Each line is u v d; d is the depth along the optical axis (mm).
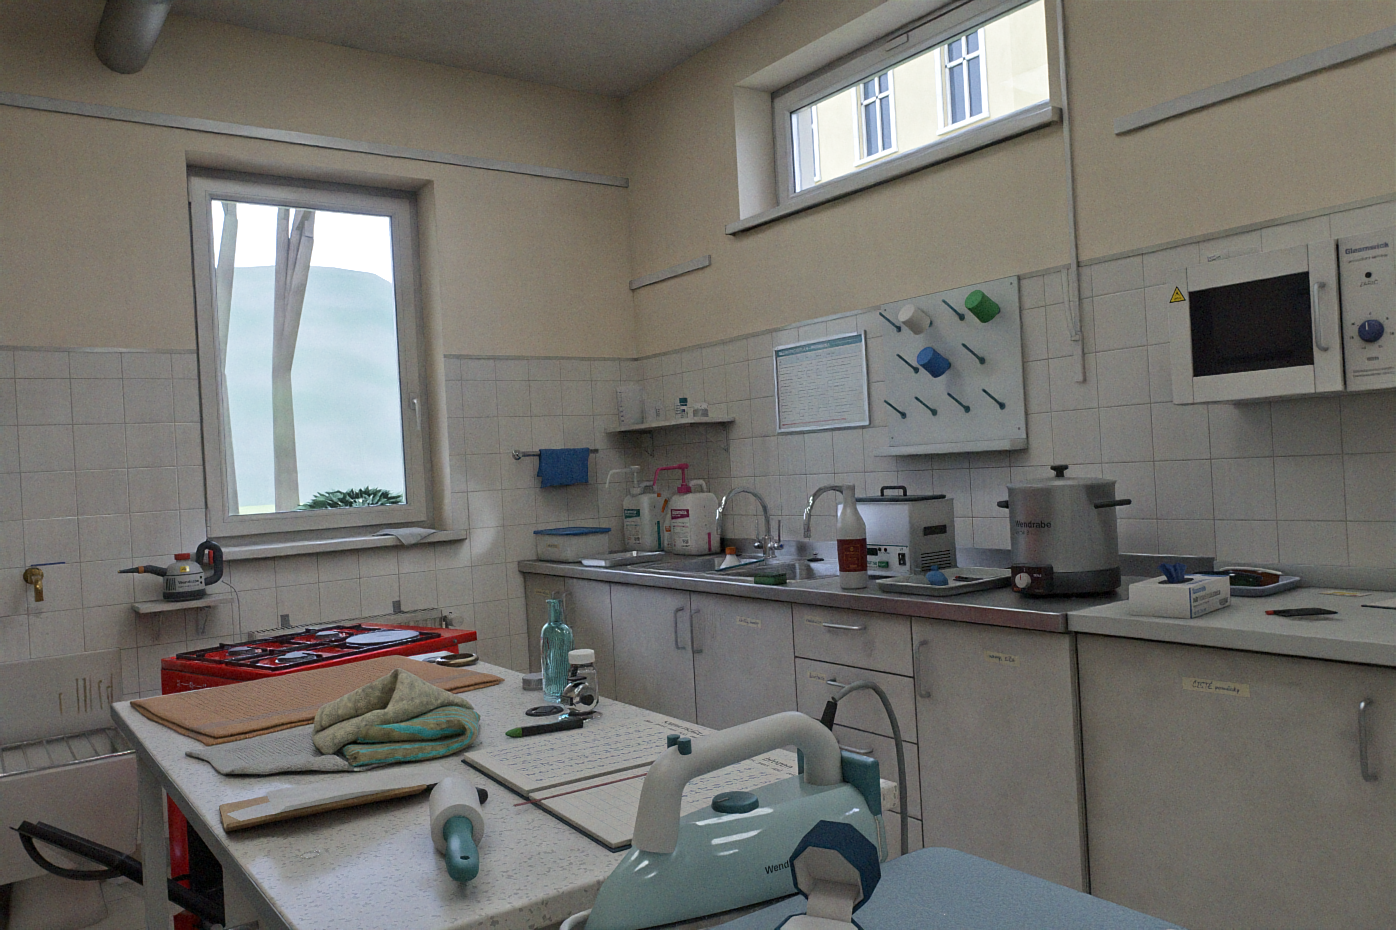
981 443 3019
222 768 1378
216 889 2595
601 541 4135
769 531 3786
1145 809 2097
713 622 3235
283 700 1781
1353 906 1788
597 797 1161
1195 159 2558
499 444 4261
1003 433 3043
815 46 3687
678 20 3874
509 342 4302
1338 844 1804
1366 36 2226
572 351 4475
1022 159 2964
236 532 3819
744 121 4046
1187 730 2017
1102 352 2787
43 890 2999
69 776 2944
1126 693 2119
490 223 4269
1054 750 2242
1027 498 2427
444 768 1341
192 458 3585
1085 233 2812
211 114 3657
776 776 1202
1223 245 2511
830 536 3684
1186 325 2320
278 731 1596
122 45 3288
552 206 4440
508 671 1983
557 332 4435
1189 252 2580
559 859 1002
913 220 3305
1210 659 1974
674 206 4372
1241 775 1936
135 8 3044
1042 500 2399
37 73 3354
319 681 1937
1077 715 2213
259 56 3758
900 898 827
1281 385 2160
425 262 4240
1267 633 1860
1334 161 2304
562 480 4321
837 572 3427
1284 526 2425
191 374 3592
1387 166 2221
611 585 3729
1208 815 1991
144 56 3408
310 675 2001
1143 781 2097
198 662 2472
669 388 4463
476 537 4188
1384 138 2223
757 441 3993
